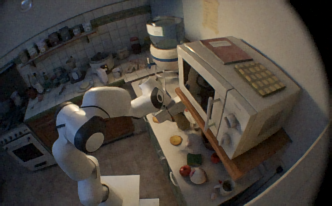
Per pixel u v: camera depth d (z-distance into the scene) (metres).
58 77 1.866
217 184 0.886
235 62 0.546
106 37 1.807
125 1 1.545
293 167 0.182
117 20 1.695
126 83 1.607
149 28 1.063
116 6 1.563
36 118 1.573
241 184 0.847
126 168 2.029
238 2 0.563
